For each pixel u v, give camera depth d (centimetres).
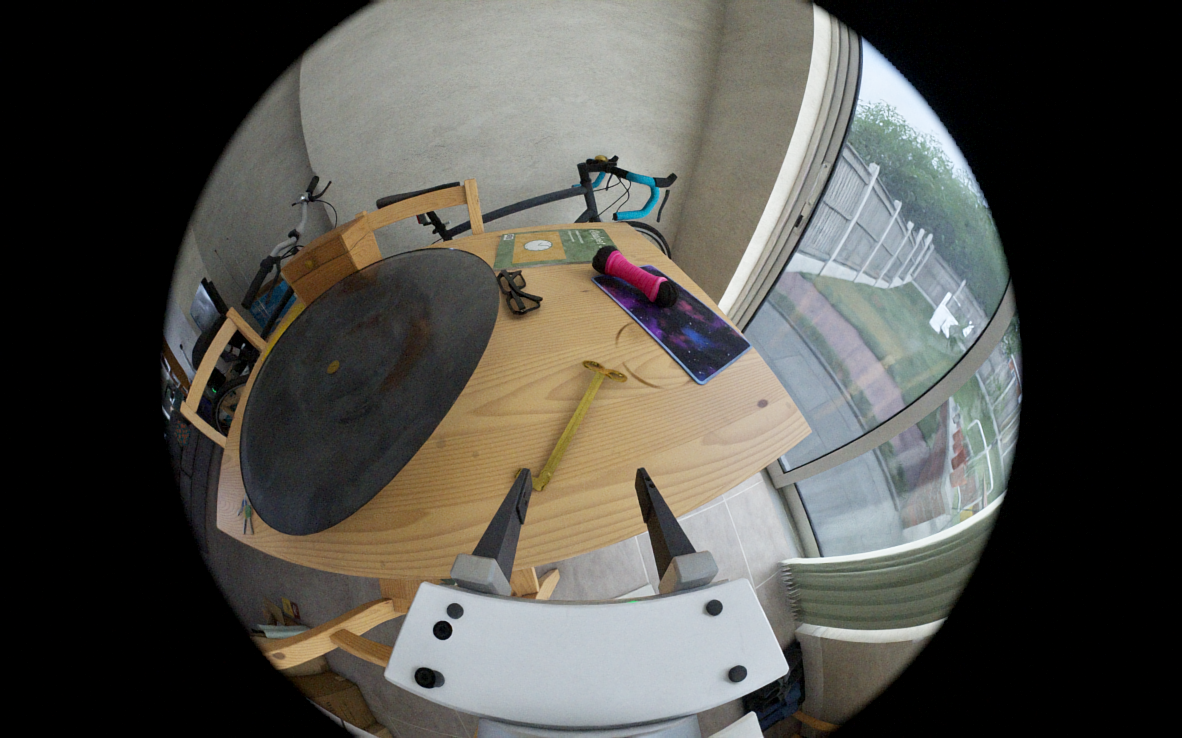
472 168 68.7
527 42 30.2
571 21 24.2
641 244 53.9
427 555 14.4
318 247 23.5
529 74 42.5
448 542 15.6
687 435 23.8
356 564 11.7
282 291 68.9
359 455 13.5
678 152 78.3
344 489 11.0
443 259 32.0
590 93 53.3
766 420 25.4
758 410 26.3
